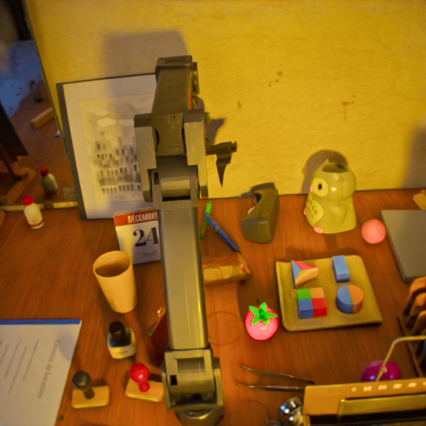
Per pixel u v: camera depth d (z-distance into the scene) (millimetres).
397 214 917
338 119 942
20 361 675
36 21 803
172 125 504
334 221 894
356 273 780
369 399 455
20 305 792
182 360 520
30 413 591
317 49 845
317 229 915
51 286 835
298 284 769
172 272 515
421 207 961
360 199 1016
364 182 1046
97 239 958
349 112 931
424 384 450
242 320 734
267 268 840
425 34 816
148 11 799
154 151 499
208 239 931
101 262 750
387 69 866
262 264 851
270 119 945
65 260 902
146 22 813
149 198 525
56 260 903
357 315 698
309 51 848
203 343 515
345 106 922
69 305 788
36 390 626
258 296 779
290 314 725
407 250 814
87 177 975
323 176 866
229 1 788
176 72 626
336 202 879
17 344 706
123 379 644
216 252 893
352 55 850
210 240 927
